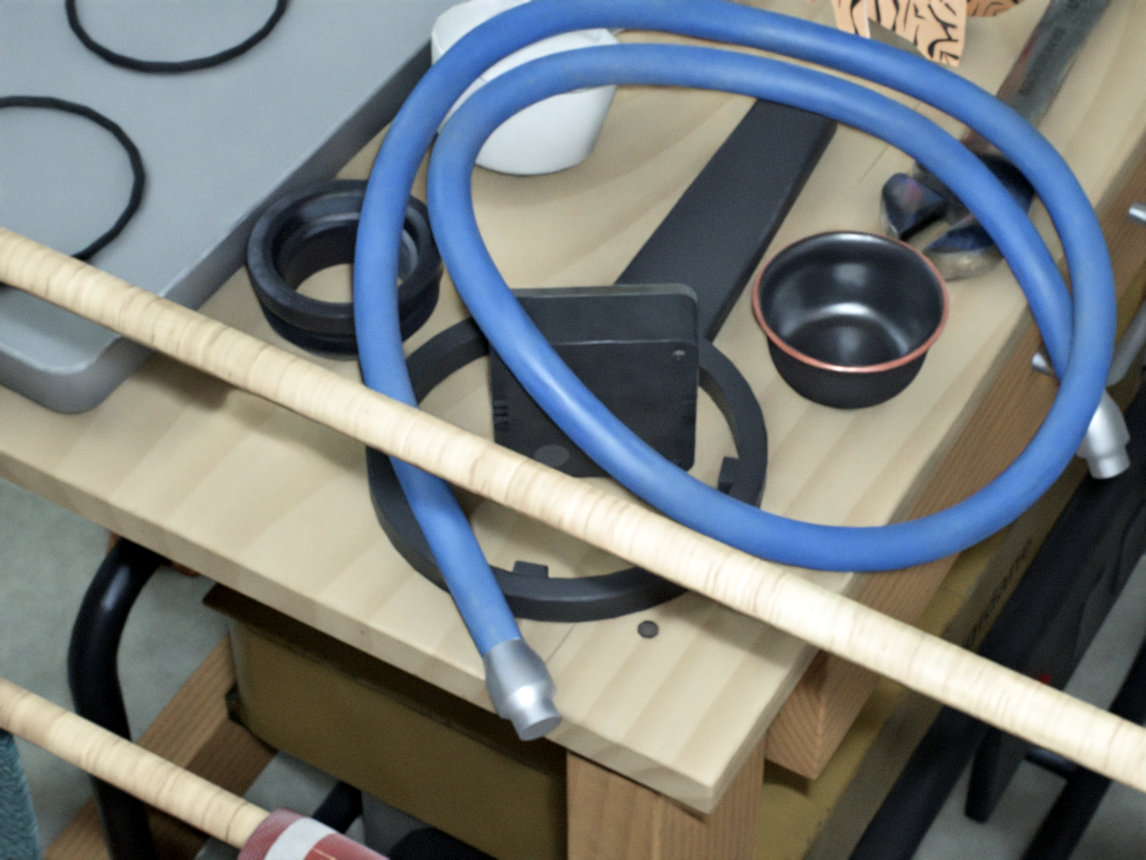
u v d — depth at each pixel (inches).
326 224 41.95
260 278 40.63
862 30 45.51
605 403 38.63
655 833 39.62
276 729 60.03
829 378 39.64
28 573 79.06
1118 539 66.92
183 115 44.68
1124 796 73.98
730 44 45.91
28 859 38.78
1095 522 57.90
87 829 65.03
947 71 43.47
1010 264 41.77
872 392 39.86
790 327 41.29
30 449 40.25
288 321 40.53
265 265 40.80
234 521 39.36
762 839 54.11
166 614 78.08
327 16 46.23
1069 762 73.67
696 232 42.39
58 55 45.63
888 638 27.27
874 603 42.31
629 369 38.13
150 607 78.25
